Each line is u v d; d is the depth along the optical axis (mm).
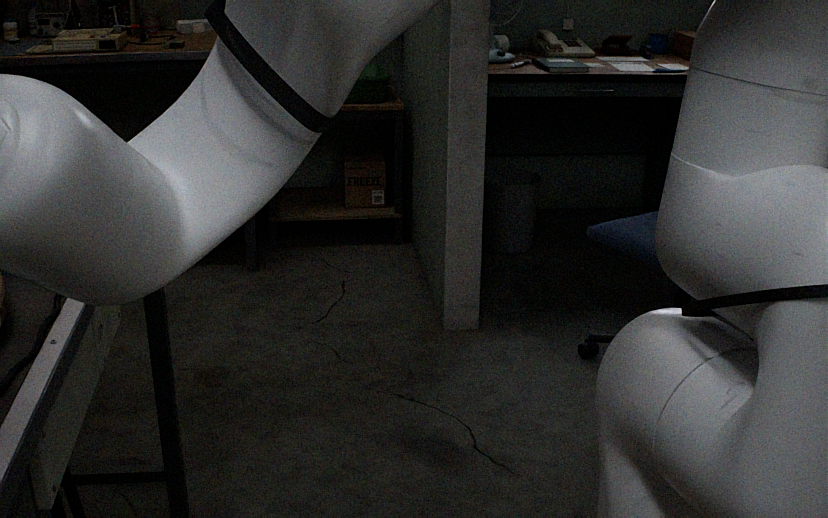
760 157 463
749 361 493
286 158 429
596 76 3500
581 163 4300
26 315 1052
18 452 799
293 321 3173
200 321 3158
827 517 457
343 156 3987
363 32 368
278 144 427
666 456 500
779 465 437
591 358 2951
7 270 362
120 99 3895
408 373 2842
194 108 445
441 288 3129
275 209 3746
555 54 3776
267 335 3068
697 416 481
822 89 452
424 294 3406
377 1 361
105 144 358
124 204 373
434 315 3237
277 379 2791
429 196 3328
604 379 557
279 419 2577
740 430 444
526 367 2889
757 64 451
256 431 2516
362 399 2690
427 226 3410
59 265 362
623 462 554
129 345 2978
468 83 2820
